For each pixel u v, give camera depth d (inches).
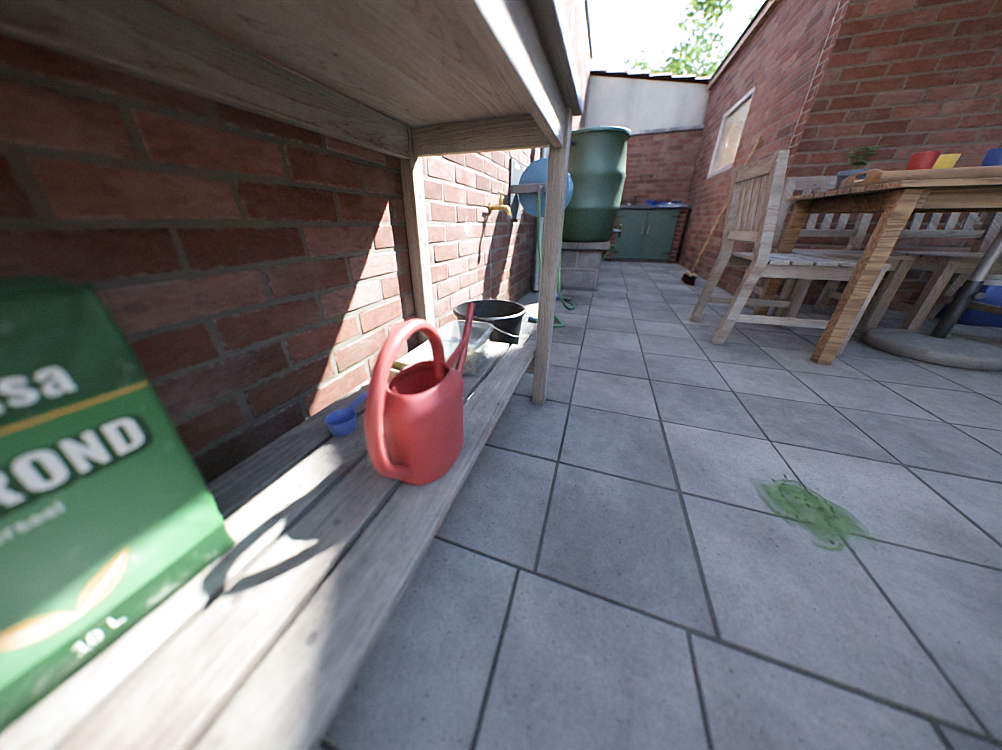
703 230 151.15
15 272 13.35
